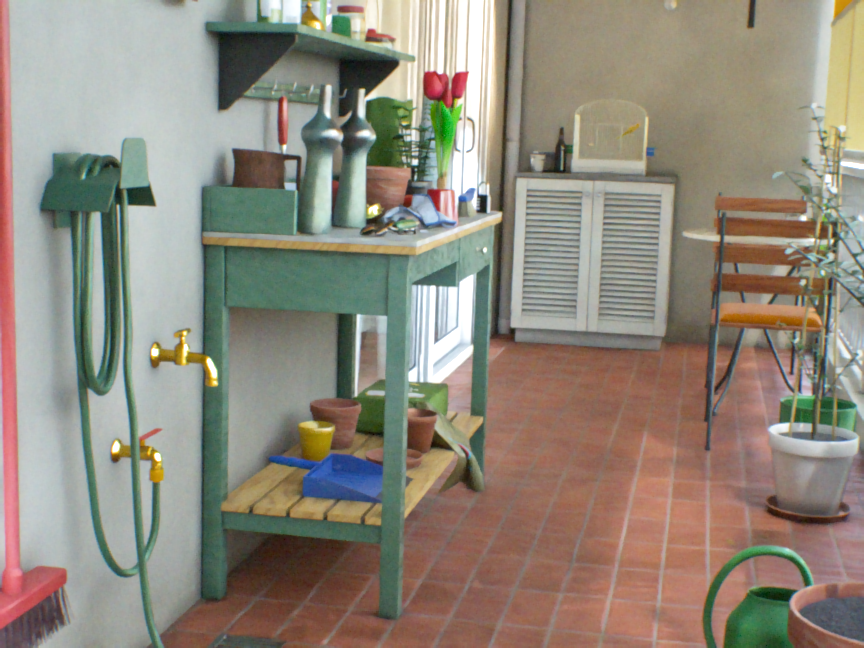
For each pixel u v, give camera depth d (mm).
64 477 2411
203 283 3027
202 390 3061
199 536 3100
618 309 6946
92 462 2412
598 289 6939
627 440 4896
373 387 3979
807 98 6983
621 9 7119
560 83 7236
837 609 2367
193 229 2947
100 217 2490
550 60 7231
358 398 3826
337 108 4022
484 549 3564
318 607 3095
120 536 2666
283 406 3674
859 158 5075
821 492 3907
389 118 3830
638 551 3590
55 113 2295
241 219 2970
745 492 4226
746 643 2645
